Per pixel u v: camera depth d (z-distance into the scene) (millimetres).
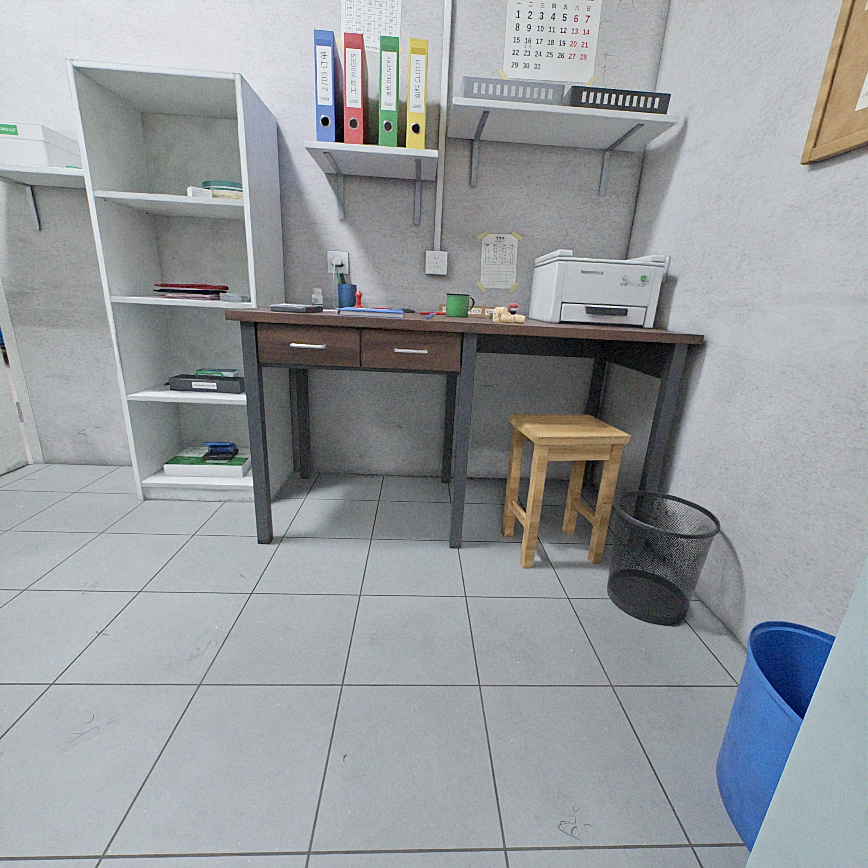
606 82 1639
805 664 786
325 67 1352
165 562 1328
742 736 716
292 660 1001
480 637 1101
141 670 954
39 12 1503
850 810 335
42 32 1519
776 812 401
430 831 695
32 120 1594
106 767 760
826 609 902
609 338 1277
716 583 1227
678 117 1418
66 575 1246
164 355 1795
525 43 1591
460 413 1345
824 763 357
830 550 898
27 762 761
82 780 738
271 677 955
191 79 1316
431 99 1630
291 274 1789
